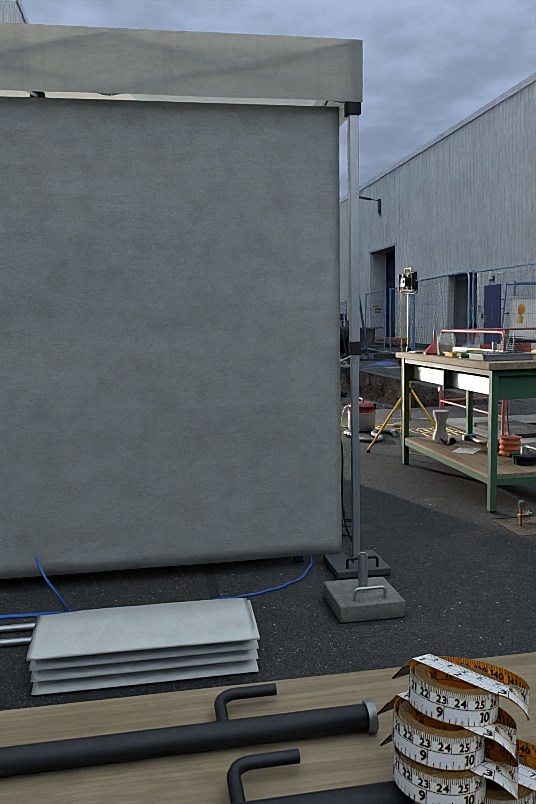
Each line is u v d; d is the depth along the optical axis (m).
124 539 3.002
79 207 2.823
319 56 2.856
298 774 0.400
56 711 0.470
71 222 2.824
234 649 2.201
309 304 3.027
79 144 2.796
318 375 3.068
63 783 0.396
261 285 2.983
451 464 4.517
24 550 2.934
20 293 2.820
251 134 2.908
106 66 2.720
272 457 3.073
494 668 0.399
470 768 0.347
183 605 2.339
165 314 2.927
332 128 2.961
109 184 2.833
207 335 2.967
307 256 3.002
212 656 2.230
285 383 3.048
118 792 0.388
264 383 3.030
